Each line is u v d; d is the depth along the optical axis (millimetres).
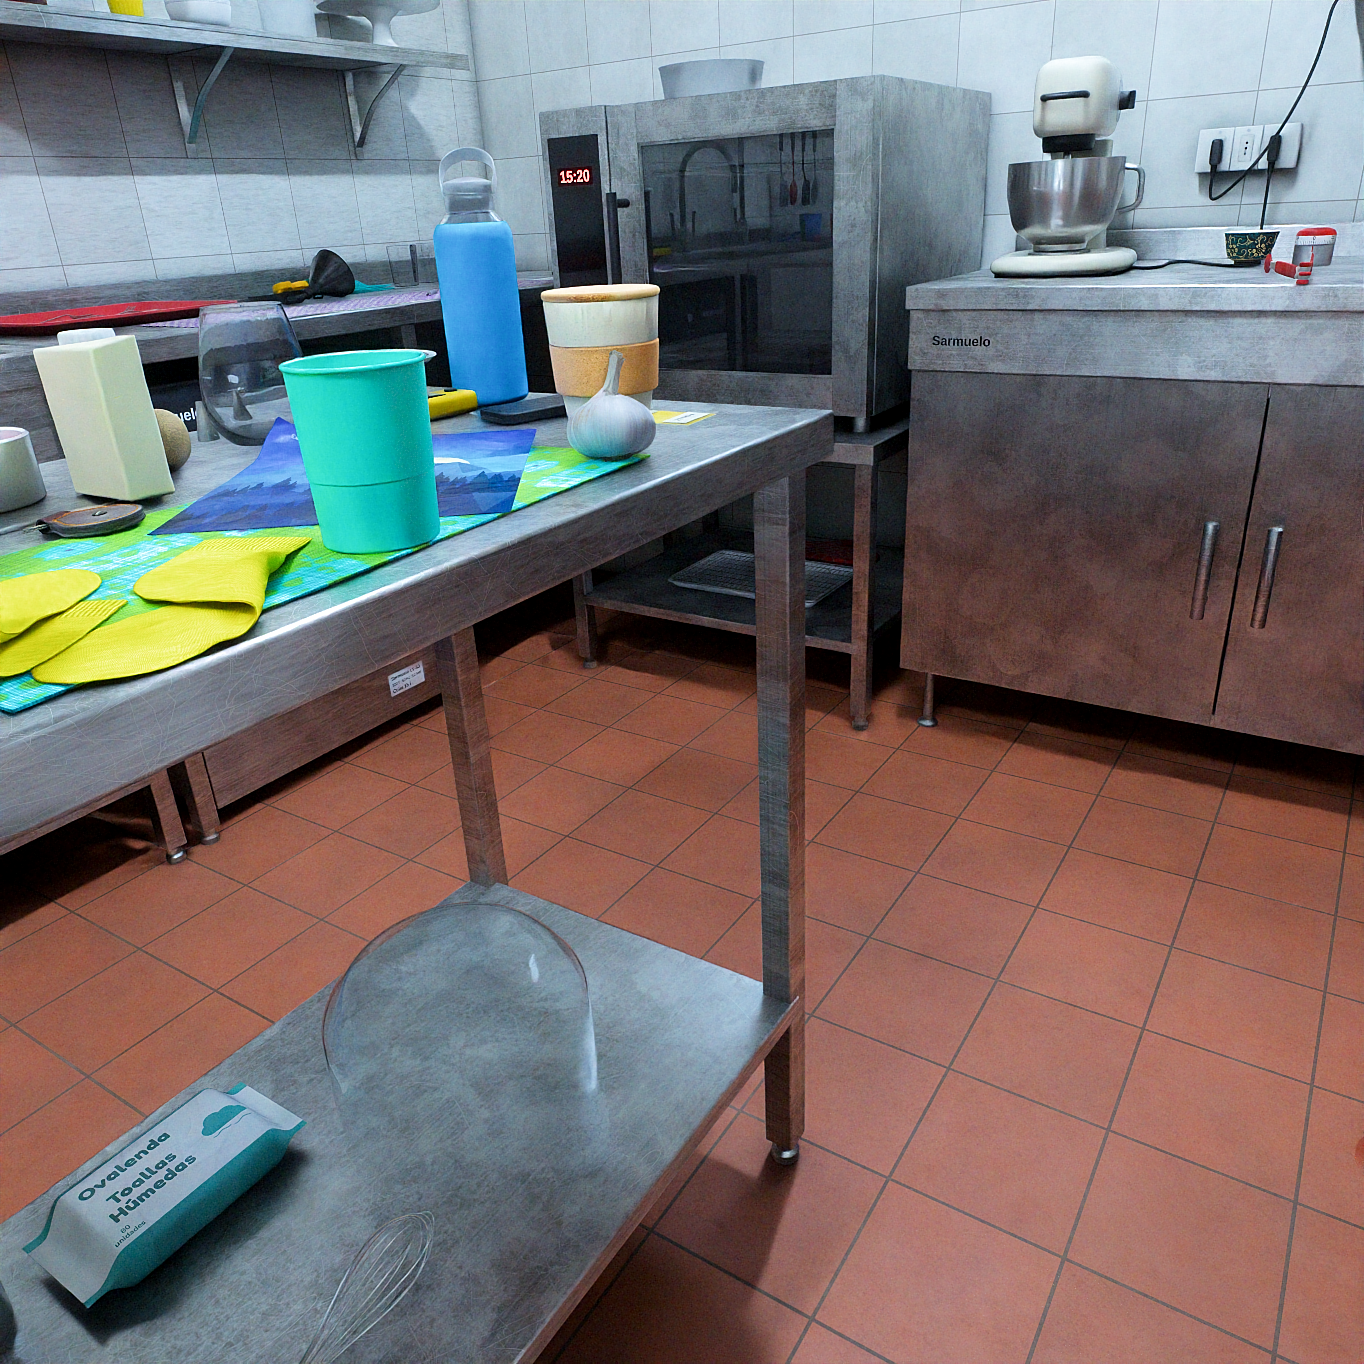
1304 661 1793
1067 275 1939
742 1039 1104
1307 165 2029
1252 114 2047
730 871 1819
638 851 1889
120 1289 876
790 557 945
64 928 1760
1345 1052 1377
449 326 996
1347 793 1953
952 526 2047
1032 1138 1276
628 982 1194
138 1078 1438
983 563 2041
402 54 2393
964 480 2001
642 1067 1075
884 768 2121
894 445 2084
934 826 1918
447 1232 910
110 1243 859
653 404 986
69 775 408
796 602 973
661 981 1193
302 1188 959
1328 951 1558
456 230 953
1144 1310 1074
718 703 2436
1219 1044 1400
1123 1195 1198
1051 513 1934
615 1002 1165
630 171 2096
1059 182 1826
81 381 683
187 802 1948
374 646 526
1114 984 1515
